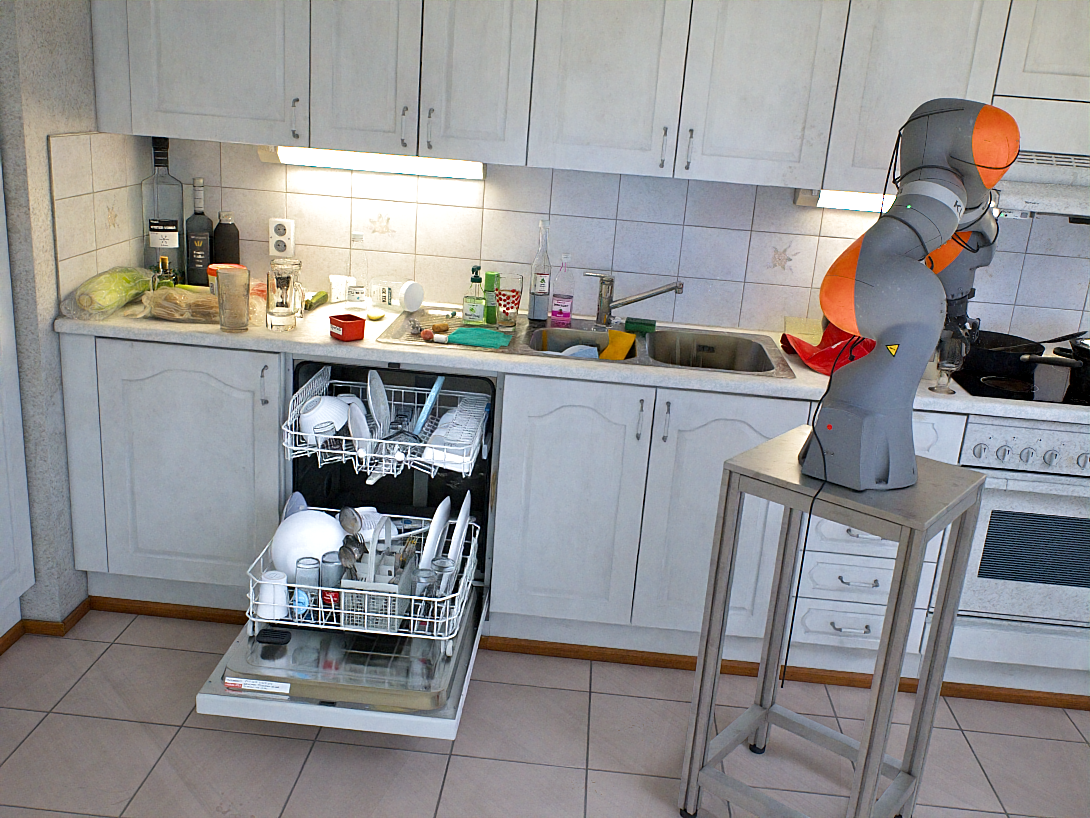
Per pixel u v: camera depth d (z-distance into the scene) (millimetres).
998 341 3078
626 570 2827
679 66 2693
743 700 2843
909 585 1910
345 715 2301
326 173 3165
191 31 2751
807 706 2838
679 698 2829
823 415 2013
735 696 2859
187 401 2771
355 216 3197
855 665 2942
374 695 2338
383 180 3159
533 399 2703
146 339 2697
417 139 2802
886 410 2009
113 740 2478
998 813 2463
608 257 3181
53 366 2732
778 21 2645
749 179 2764
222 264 3018
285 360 2768
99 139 2853
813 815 2404
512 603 2881
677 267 3175
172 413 2784
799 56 2666
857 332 2029
